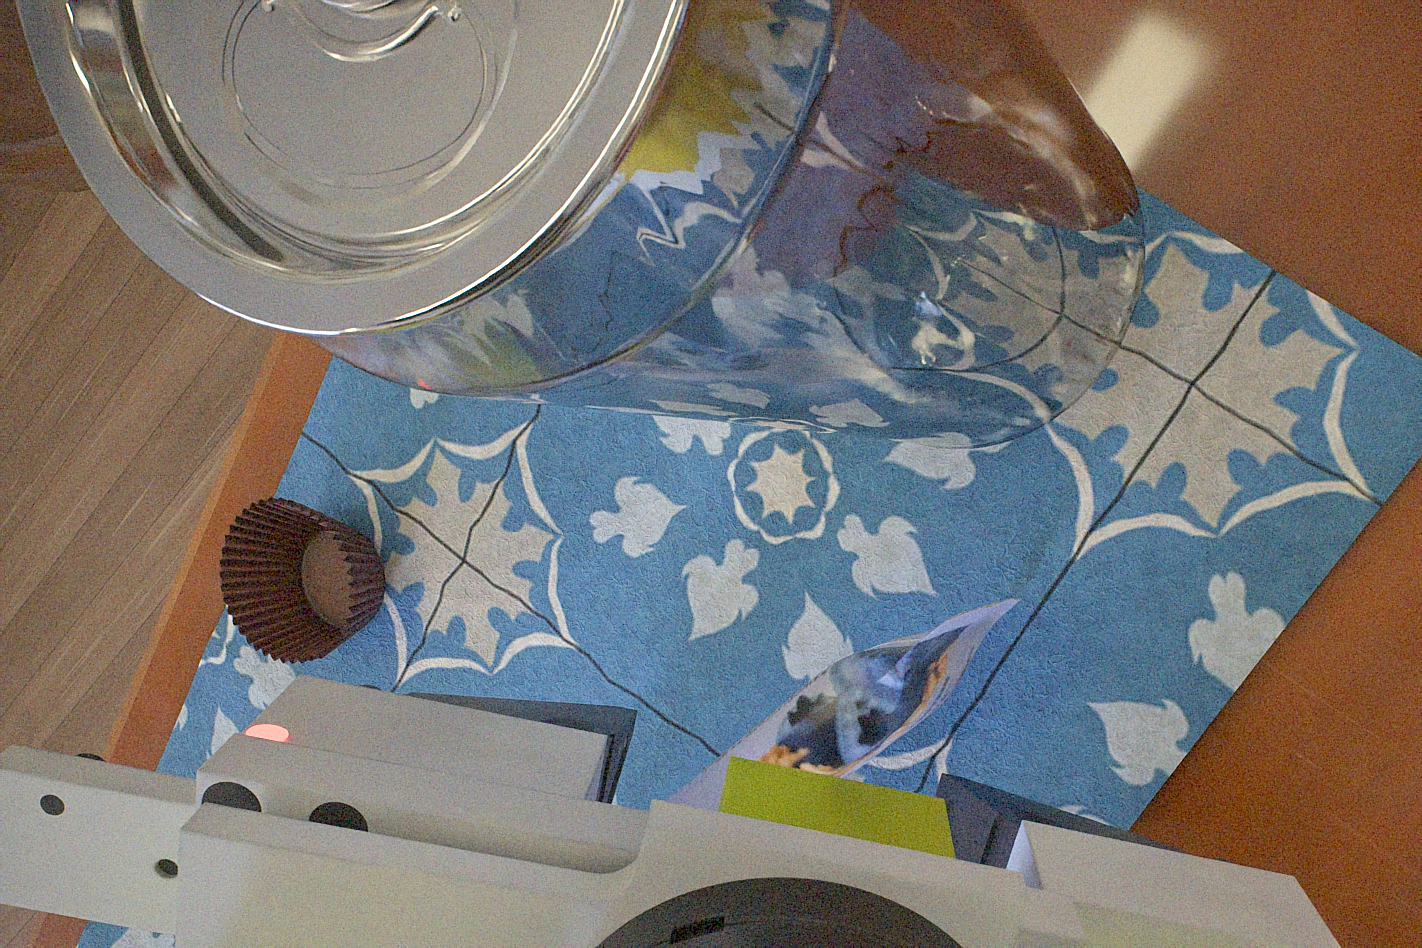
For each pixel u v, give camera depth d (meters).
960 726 0.258
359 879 0.138
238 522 0.296
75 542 1.367
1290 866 0.242
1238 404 0.231
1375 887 0.237
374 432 0.300
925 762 0.262
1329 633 0.233
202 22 0.095
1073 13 0.234
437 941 0.141
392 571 0.304
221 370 1.262
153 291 1.278
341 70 0.092
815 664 0.268
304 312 0.090
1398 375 0.221
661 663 0.278
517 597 0.292
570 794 0.160
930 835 0.149
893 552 0.258
